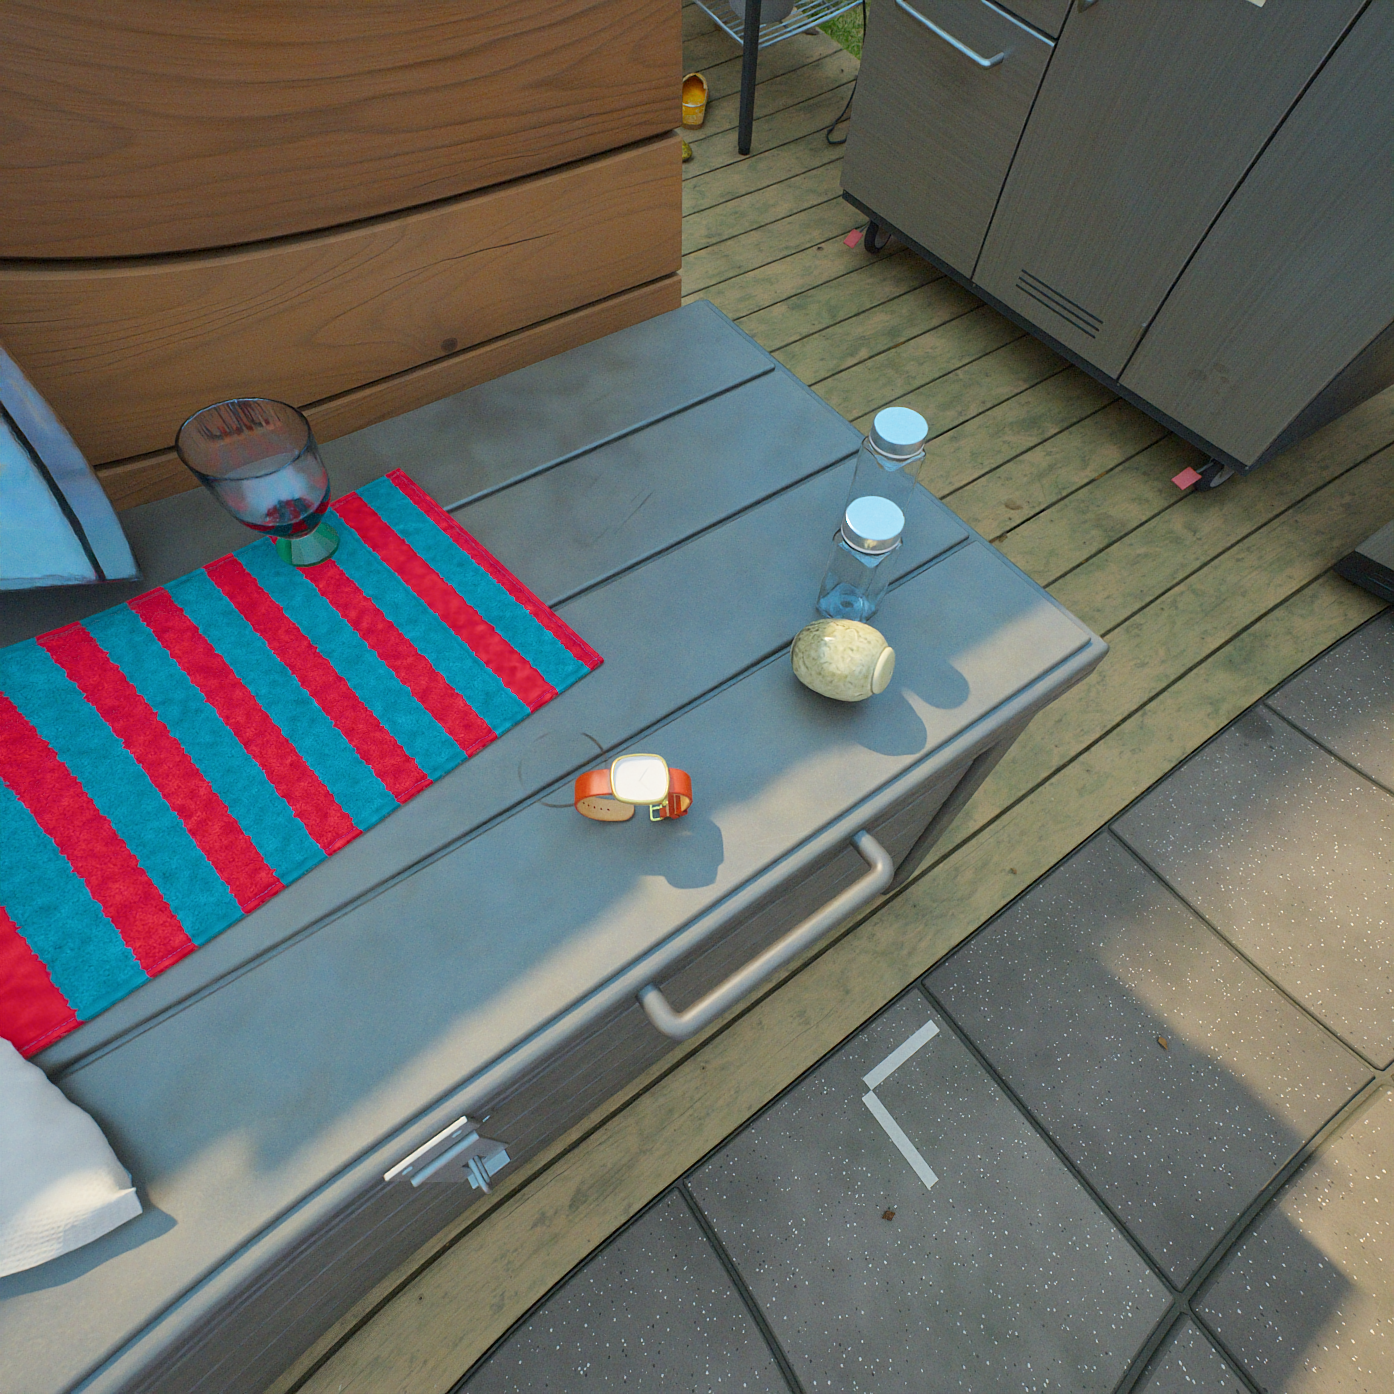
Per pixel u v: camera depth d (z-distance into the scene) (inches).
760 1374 36.70
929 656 26.64
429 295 32.37
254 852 21.88
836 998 44.94
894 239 84.99
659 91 32.46
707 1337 37.16
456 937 21.15
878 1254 38.99
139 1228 17.99
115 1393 17.29
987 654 26.79
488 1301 37.44
